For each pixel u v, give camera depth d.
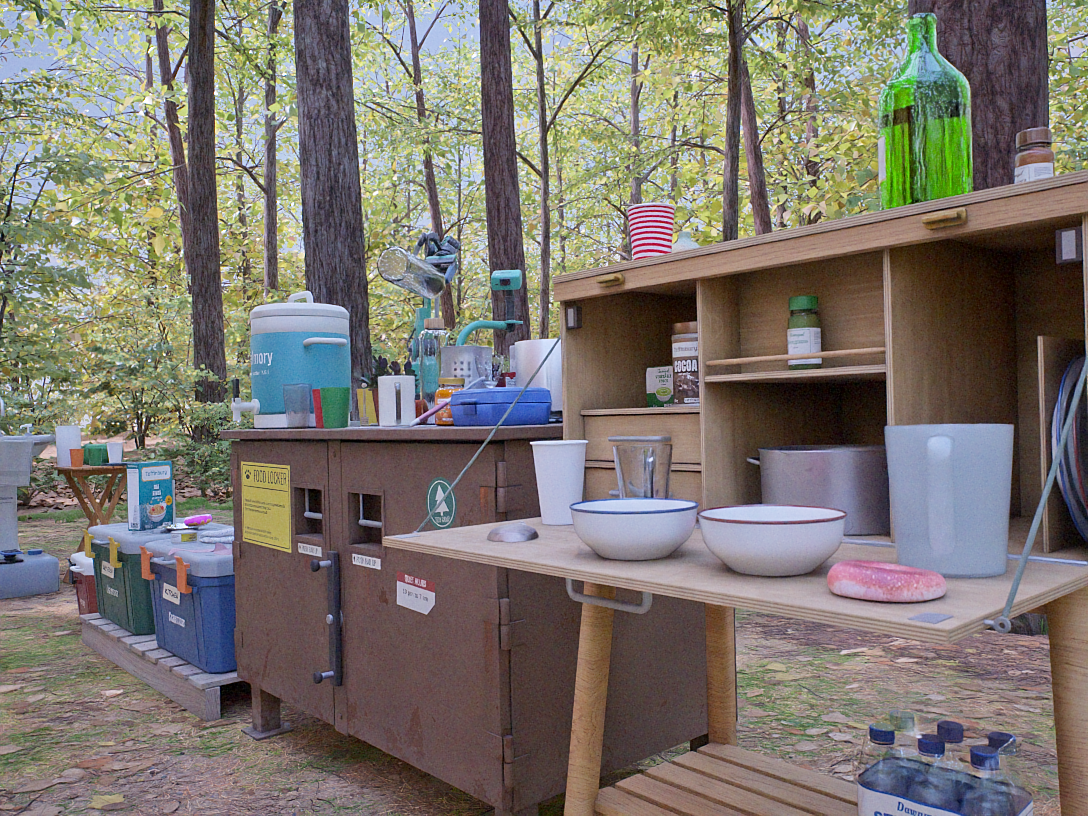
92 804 2.058
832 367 1.222
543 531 1.273
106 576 3.446
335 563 2.048
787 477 1.187
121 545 3.236
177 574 2.739
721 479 1.299
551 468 1.335
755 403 1.359
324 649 2.121
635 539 0.973
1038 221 0.929
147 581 3.216
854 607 0.738
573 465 1.338
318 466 2.128
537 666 1.674
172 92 28.452
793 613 0.757
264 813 1.989
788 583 0.847
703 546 1.093
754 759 1.634
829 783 1.521
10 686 3.018
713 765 1.611
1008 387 1.291
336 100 6.212
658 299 1.642
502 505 1.609
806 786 1.517
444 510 1.738
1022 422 1.310
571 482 1.339
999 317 1.275
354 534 2.027
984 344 1.239
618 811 1.436
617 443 1.448
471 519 1.673
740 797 1.475
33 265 9.216
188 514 8.657
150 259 37.015
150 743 2.446
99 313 39.662
